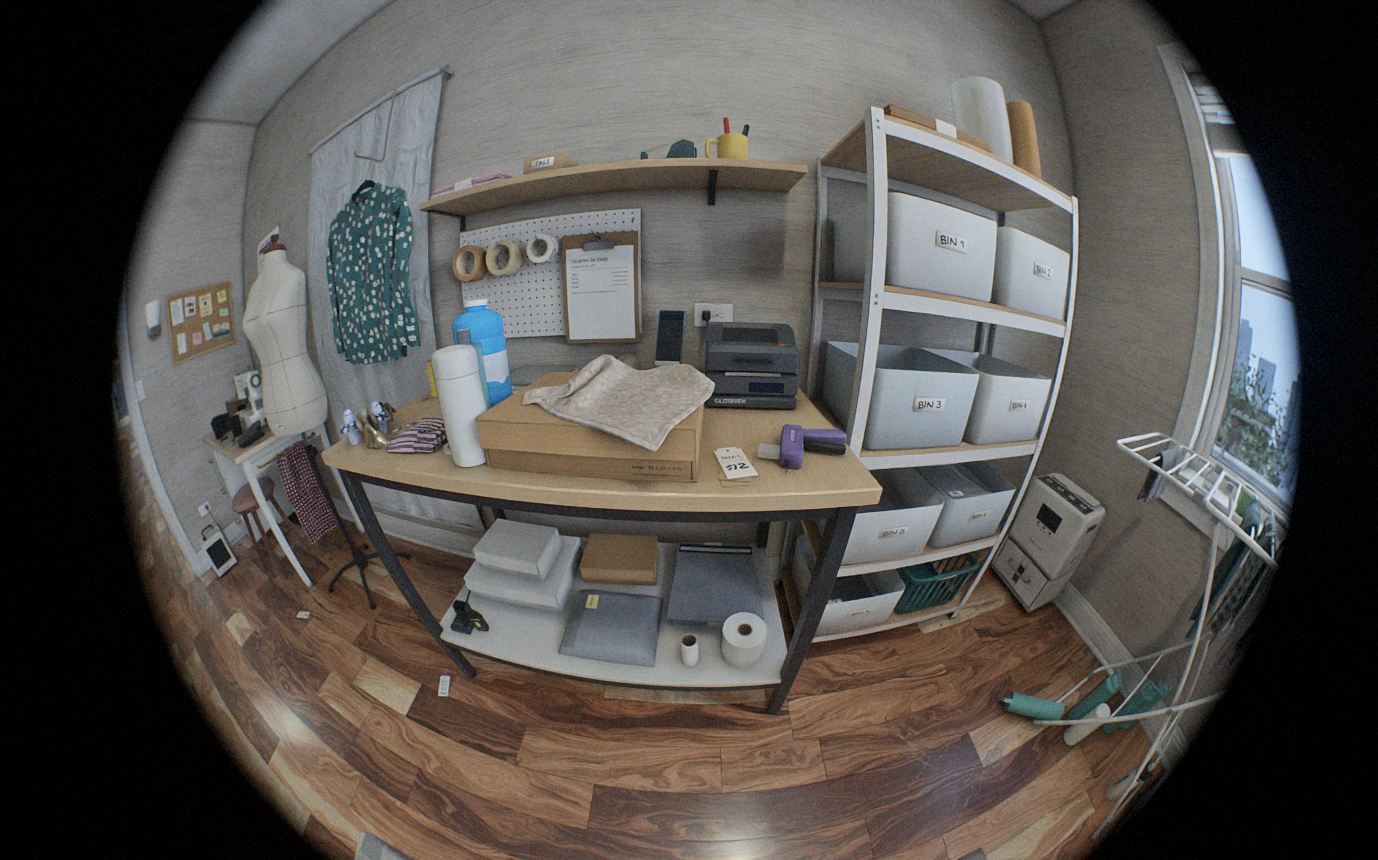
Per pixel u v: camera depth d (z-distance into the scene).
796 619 1.011
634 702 0.784
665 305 0.957
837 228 0.798
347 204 0.628
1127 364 0.646
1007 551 1.063
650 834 0.379
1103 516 0.688
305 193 0.676
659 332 0.879
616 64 0.693
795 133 0.783
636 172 0.689
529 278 0.899
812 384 1.007
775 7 0.610
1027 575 0.909
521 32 0.606
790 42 0.665
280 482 0.990
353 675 0.520
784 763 0.587
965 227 0.529
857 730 0.652
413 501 1.195
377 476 0.429
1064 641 0.653
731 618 0.761
